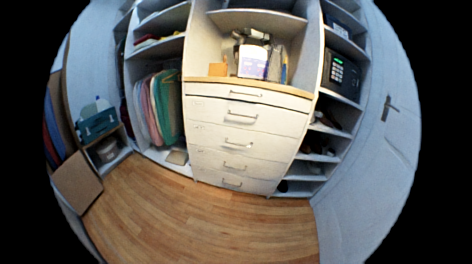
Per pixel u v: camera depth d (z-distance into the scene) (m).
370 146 0.251
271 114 0.484
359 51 0.190
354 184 0.301
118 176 0.649
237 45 0.582
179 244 0.357
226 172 0.717
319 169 0.611
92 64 0.347
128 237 0.217
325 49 0.312
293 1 0.353
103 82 0.628
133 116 0.806
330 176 0.550
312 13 0.238
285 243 0.389
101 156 0.572
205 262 0.274
